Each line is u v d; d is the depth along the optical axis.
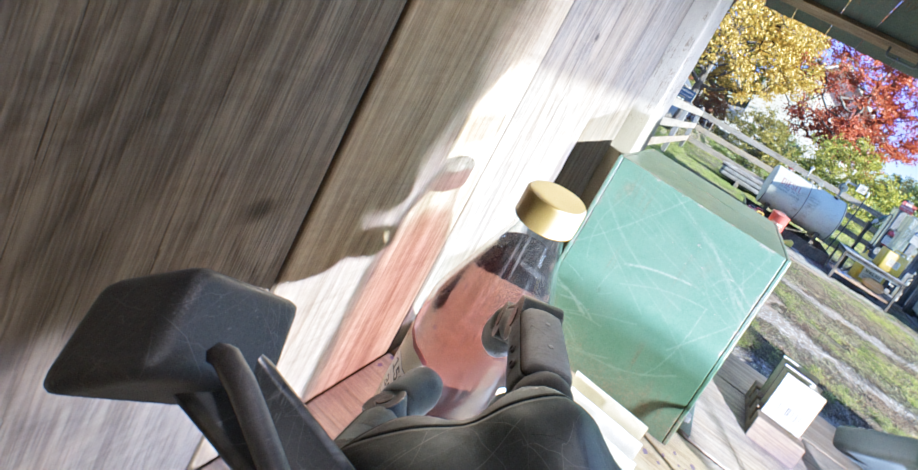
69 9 0.109
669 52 0.636
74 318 0.149
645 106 0.646
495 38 0.266
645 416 0.445
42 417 0.157
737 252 0.419
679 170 0.558
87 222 0.137
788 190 6.702
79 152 0.126
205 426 0.070
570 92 0.414
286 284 0.227
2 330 0.133
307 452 0.077
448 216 0.338
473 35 0.247
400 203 0.274
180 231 0.164
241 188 0.176
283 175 0.189
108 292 0.069
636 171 0.448
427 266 0.354
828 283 5.566
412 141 0.251
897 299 7.245
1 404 0.144
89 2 0.111
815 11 1.550
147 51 0.127
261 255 0.203
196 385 0.068
